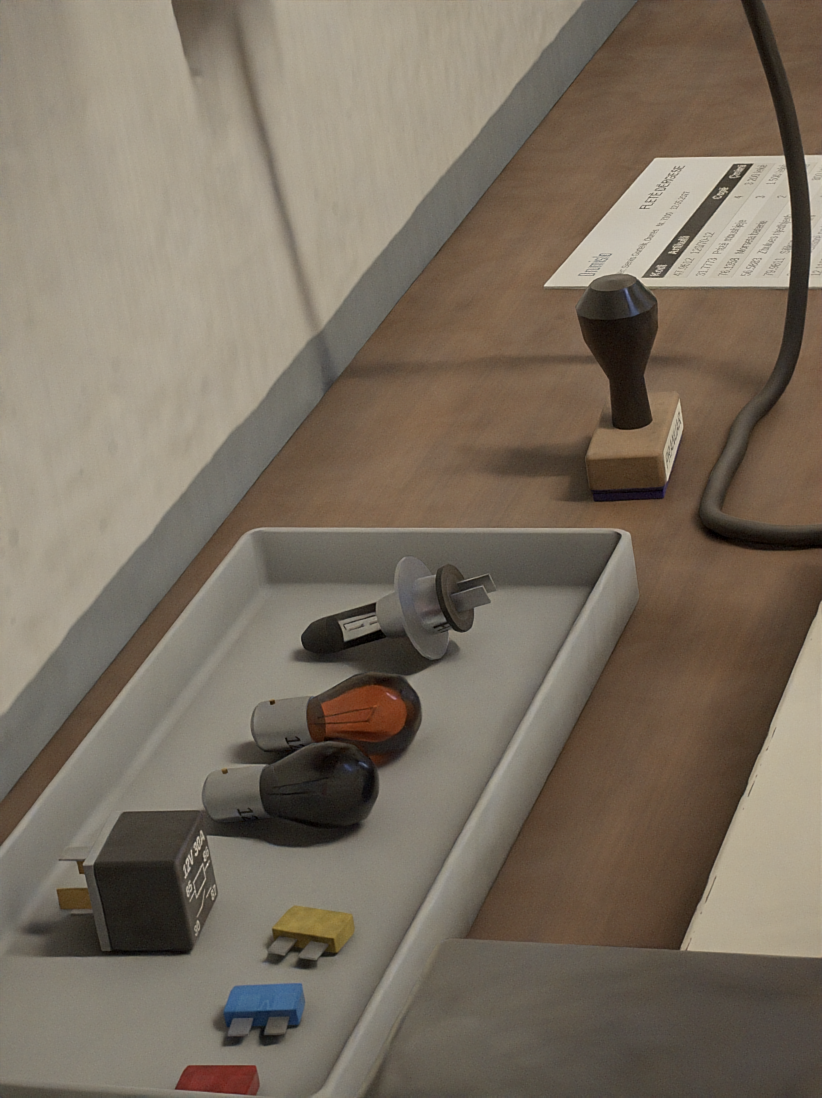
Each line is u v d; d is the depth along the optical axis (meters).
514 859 0.859
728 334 1.182
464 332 1.227
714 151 1.379
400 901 0.843
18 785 0.943
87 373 1.011
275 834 0.886
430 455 1.122
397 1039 0.623
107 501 1.023
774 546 1.011
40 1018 0.818
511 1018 0.623
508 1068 0.608
